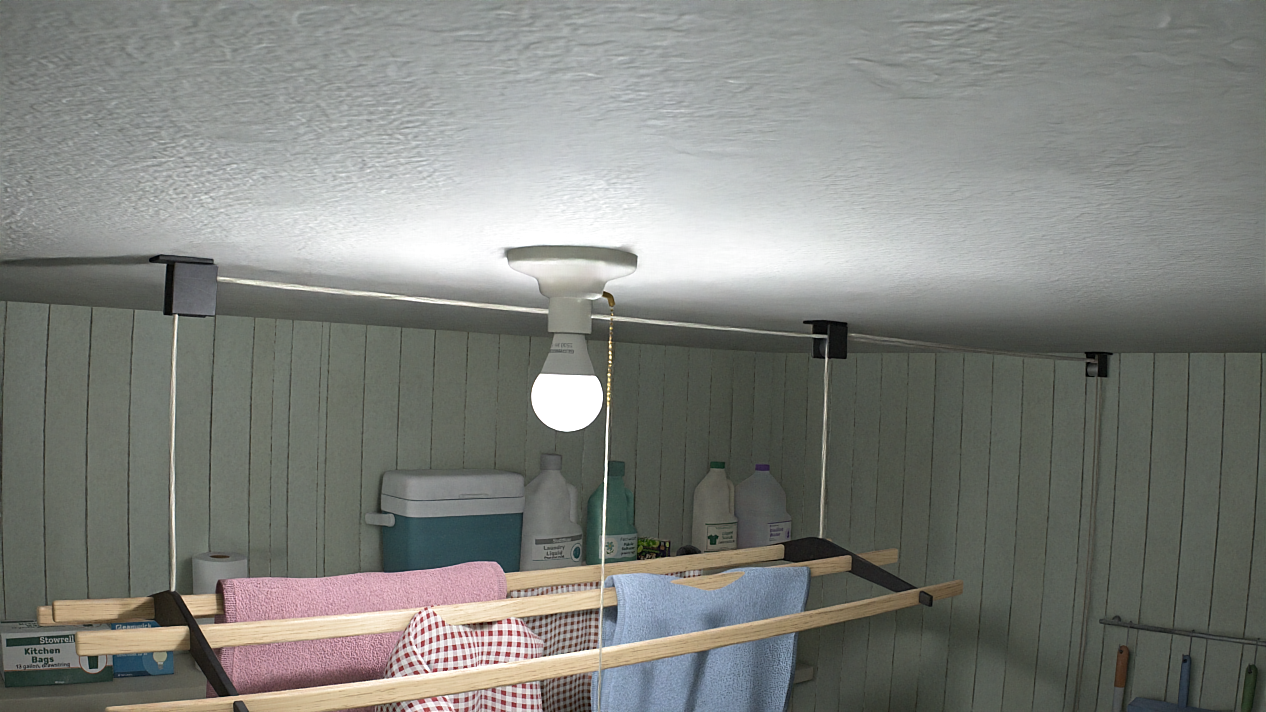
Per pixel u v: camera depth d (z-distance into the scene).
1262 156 0.421
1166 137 0.409
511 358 2.557
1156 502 2.241
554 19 0.316
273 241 0.871
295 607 1.130
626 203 0.649
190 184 0.600
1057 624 2.411
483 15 0.312
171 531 1.000
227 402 2.083
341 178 0.583
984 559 2.589
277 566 2.152
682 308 1.509
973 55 0.329
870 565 1.565
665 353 2.888
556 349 0.899
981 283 1.015
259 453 2.130
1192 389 2.190
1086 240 0.703
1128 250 0.736
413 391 2.379
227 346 2.084
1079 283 0.969
